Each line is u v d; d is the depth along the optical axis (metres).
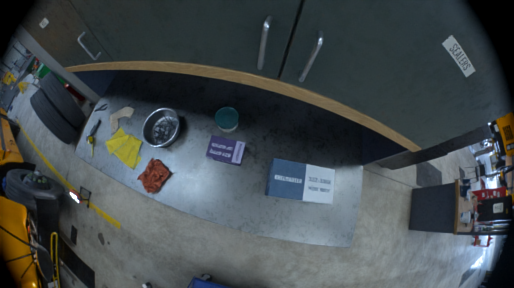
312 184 0.611
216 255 1.327
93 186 1.367
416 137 0.328
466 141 0.469
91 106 1.639
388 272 1.290
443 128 0.226
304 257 1.365
